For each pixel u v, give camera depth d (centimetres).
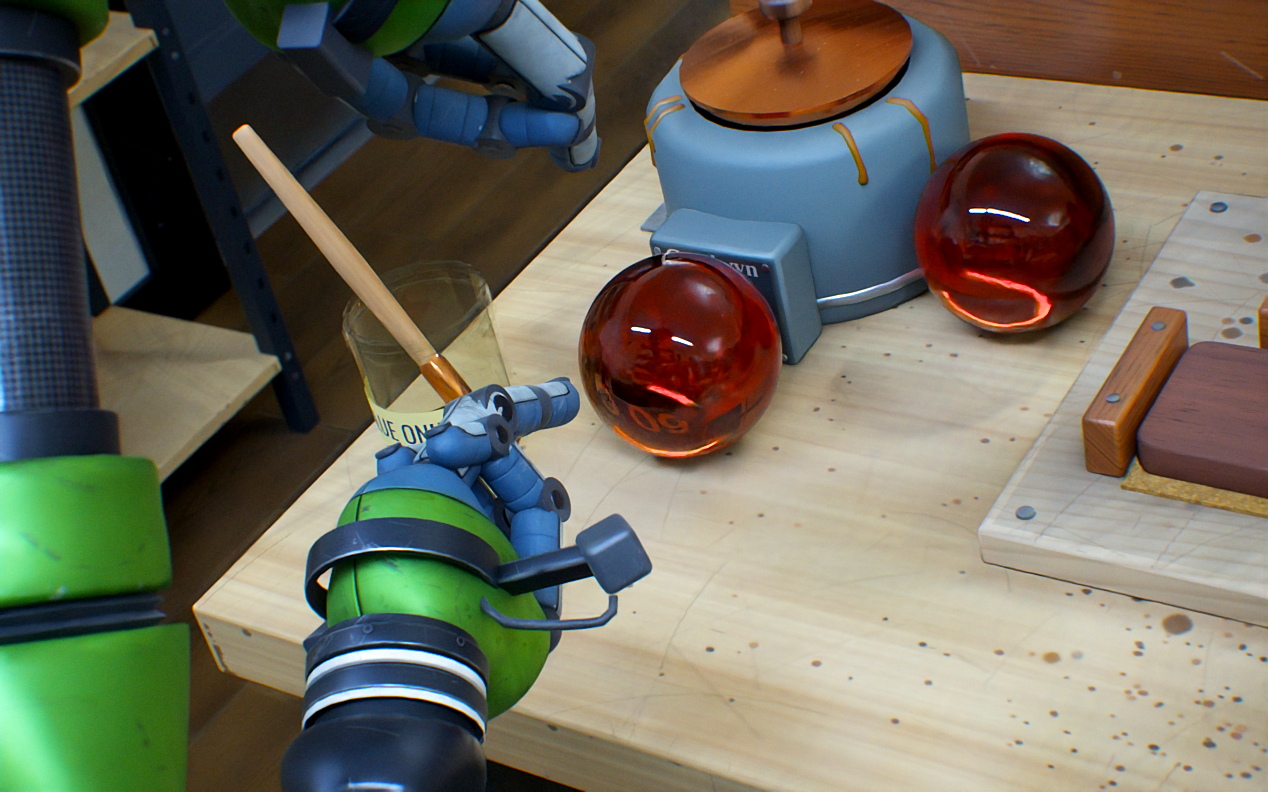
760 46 98.2
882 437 91.1
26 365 51.4
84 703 48.7
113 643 49.7
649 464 93.0
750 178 94.3
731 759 77.6
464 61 69.1
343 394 263.3
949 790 74.2
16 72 52.3
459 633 67.1
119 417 247.5
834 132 93.8
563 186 293.7
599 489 92.3
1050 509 82.3
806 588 84.3
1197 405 82.8
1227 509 80.1
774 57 97.0
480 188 298.3
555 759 83.0
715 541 87.8
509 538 76.4
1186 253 94.2
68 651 48.9
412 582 67.3
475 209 293.8
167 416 245.5
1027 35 111.6
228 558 241.0
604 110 309.3
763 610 83.8
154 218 276.0
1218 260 93.2
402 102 67.8
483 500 76.0
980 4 112.0
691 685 81.2
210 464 257.0
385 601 67.3
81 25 54.5
